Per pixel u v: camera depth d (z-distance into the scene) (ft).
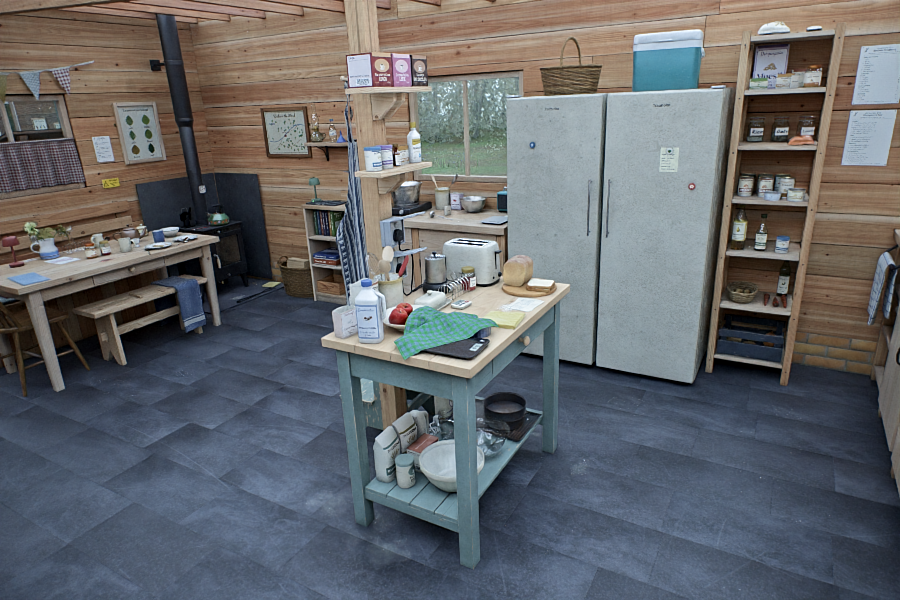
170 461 9.983
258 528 8.296
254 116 18.083
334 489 9.061
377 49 7.651
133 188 17.419
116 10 15.918
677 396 11.338
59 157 15.529
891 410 9.054
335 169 17.113
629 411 10.885
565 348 12.673
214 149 19.445
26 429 11.224
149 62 17.350
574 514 8.286
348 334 7.313
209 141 19.468
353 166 8.123
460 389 6.604
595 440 10.026
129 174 17.262
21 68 14.554
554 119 11.279
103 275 13.245
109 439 10.746
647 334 11.651
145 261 14.077
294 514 8.547
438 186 15.527
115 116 16.627
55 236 15.611
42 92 15.019
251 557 7.766
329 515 8.493
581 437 10.132
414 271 14.424
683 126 10.182
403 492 7.884
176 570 7.604
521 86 13.673
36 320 12.136
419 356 6.680
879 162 10.660
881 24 10.080
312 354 14.016
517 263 8.686
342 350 7.212
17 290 11.615
